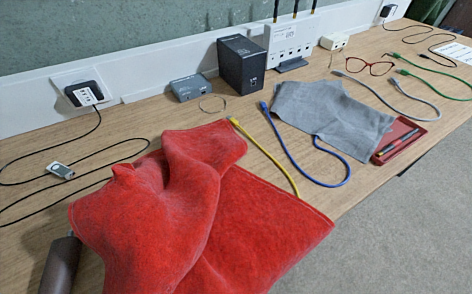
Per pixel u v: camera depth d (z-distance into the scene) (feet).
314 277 3.046
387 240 3.400
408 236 3.445
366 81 2.020
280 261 0.972
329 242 3.369
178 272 0.720
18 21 1.360
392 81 1.989
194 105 1.745
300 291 2.933
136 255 0.657
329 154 1.413
